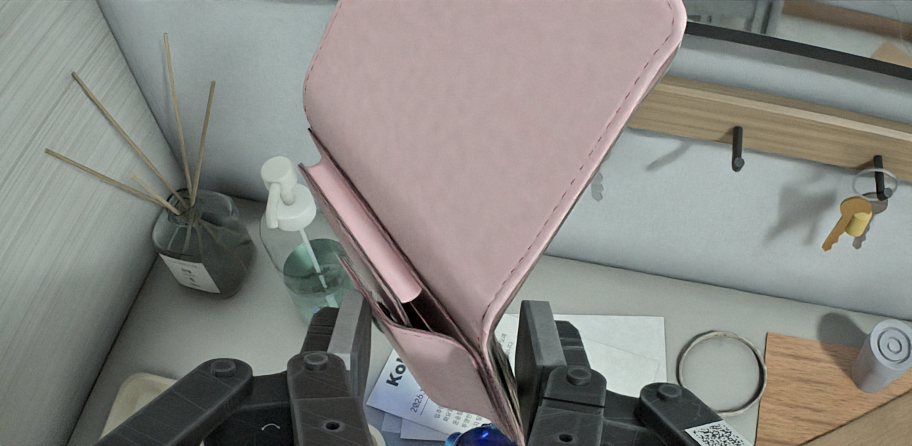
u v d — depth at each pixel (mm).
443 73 170
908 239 486
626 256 604
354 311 185
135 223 623
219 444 151
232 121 601
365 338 185
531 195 152
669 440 143
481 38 162
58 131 507
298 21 489
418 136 176
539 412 137
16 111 460
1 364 481
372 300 195
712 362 559
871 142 409
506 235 156
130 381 564
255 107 578
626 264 613
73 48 503
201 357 600
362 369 181
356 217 209
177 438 129
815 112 410
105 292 596
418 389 567
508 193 156
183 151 559
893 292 539
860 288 548
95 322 588
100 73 540
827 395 530
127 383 563
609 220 572
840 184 467
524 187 153
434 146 172
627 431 153
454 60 168
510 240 155
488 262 160
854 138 411
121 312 622
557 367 167
